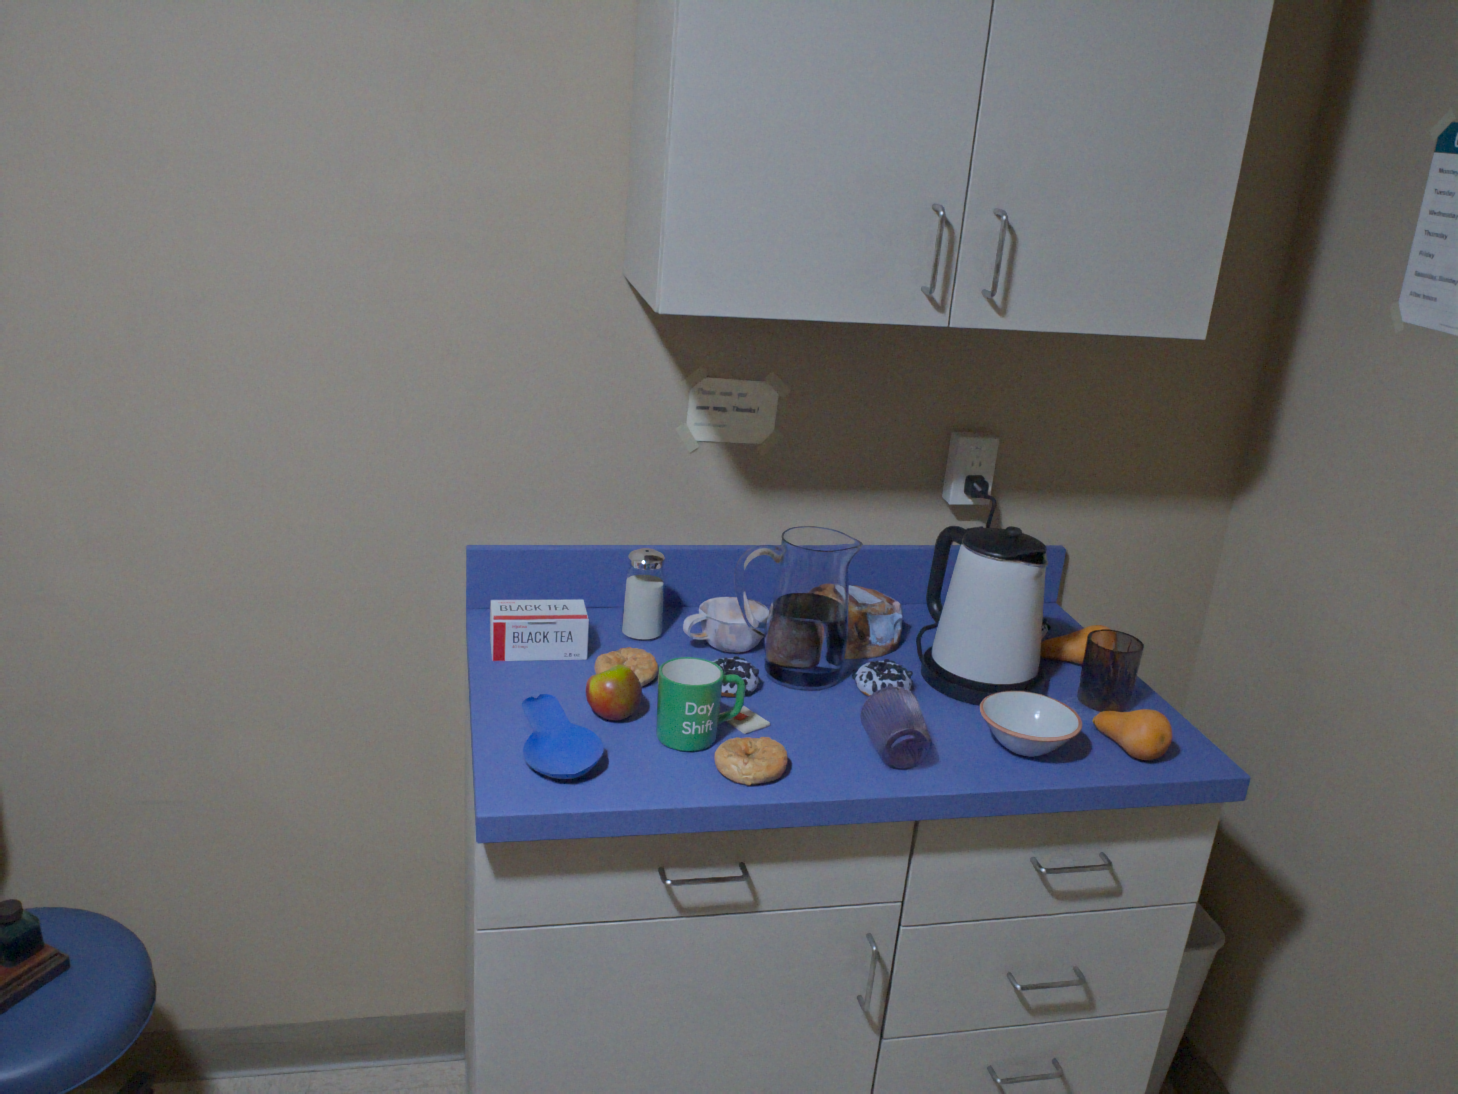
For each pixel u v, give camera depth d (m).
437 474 1.855
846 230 1.526
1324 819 1.944
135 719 1.891
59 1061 1.527
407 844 2.071
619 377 1.861
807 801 1.484
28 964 1.634
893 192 1.521
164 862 1.988
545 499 1.905
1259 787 2.103
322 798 2.007
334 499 1.835
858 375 1.941
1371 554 1.846
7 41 1.531
